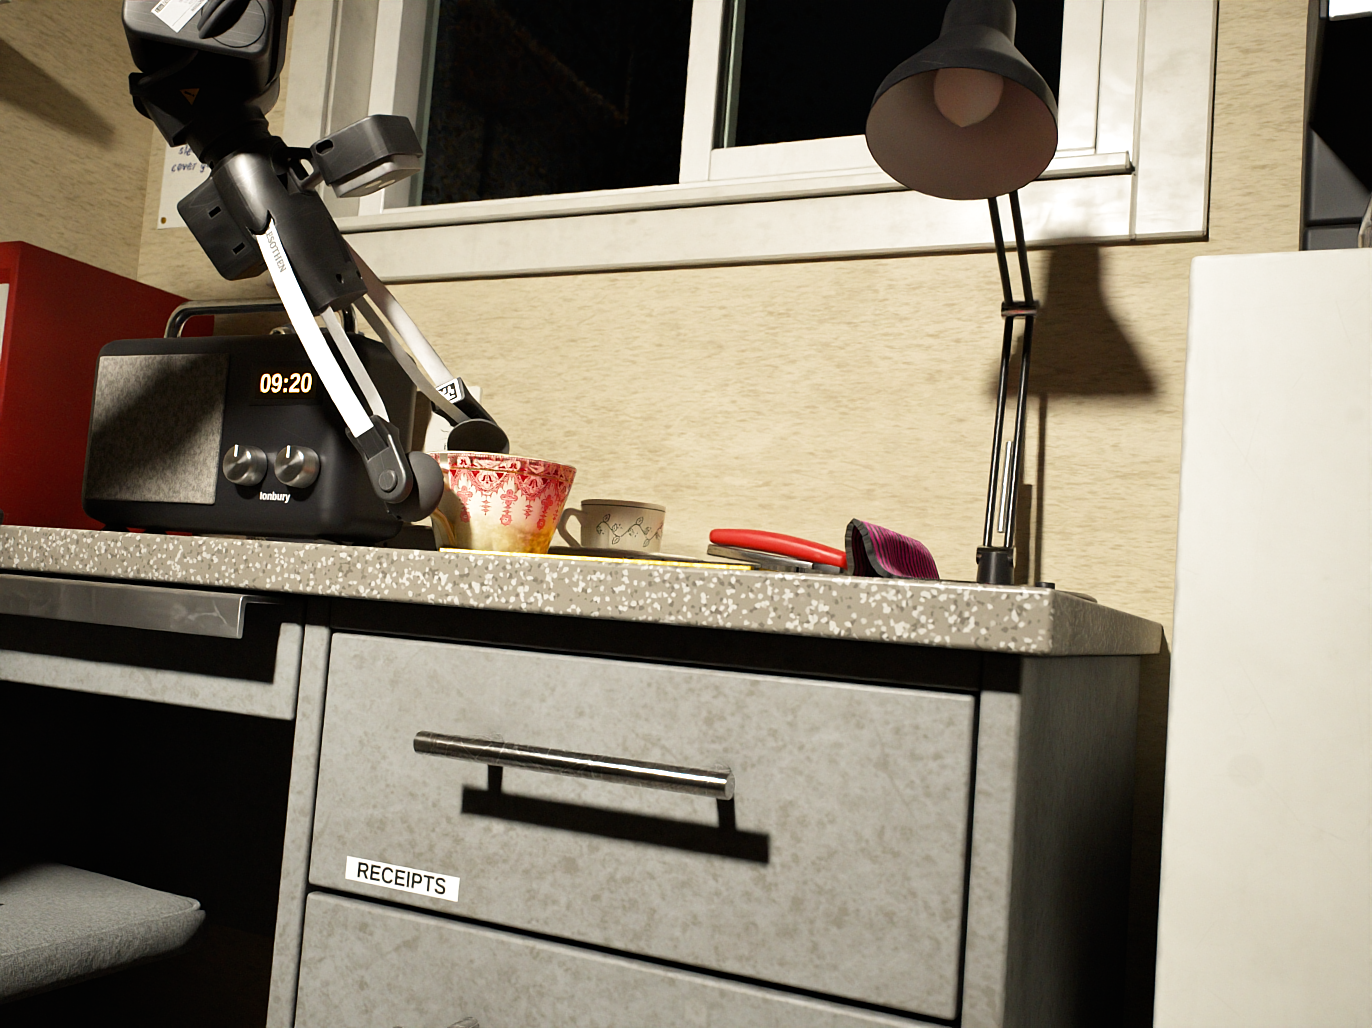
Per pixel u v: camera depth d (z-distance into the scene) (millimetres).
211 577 697
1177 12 1120
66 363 1371
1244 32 1107
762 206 1277
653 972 587
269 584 678
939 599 521
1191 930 531
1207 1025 525
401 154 686
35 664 787
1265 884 521
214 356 880
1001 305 1115
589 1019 598
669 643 600
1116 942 972
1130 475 1112
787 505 1248
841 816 555
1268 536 534
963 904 532
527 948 617
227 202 694
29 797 1480
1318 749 518
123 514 912
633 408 1334
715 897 577
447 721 650
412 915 649
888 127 921
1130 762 1022
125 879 1541
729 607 561
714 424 1291
